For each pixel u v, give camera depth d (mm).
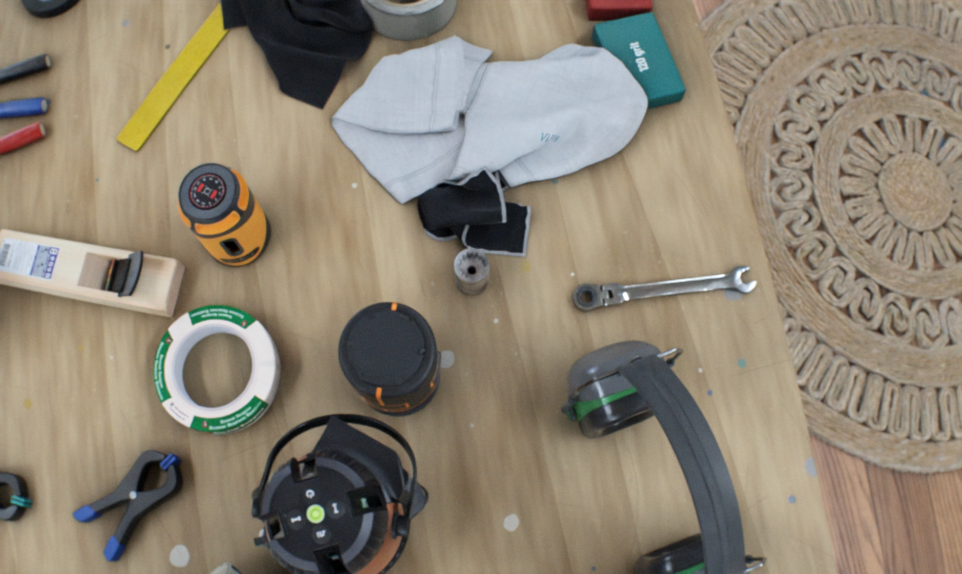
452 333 821
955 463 1627
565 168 859
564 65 877
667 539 768
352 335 707
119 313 820
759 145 1825
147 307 799
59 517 758
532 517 772
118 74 900
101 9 926
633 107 860
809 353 1700
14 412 787
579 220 857
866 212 1789
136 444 782
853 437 1642
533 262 844
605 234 854
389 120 867
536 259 845
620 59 885
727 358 819
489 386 807
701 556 659
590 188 868
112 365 804
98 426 786
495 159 849
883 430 1659
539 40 918
